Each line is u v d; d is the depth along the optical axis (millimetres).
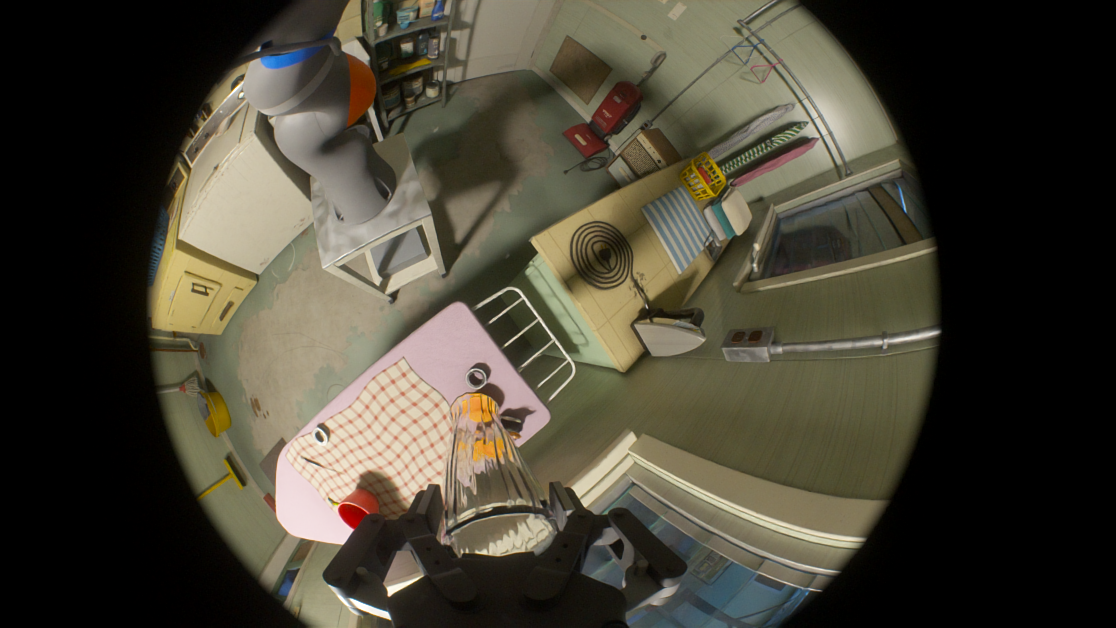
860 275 200
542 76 1788
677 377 502
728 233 814
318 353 1053
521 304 1118
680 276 772
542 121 1724
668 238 761
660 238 755
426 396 497
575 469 441
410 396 485
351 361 1129
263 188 532
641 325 604
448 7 659
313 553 310
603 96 1564
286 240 947
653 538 67
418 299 1307
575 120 1841
